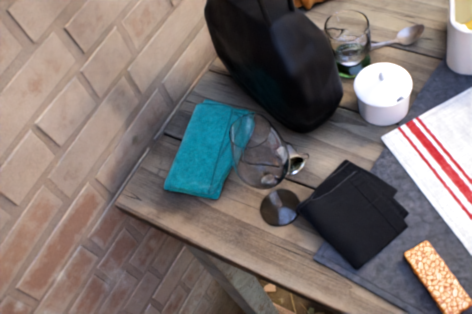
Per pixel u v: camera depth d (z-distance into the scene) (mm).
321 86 807
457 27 823
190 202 908
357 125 906
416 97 902
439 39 963
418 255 738
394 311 724
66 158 862
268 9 772
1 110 715
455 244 747
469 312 690
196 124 975
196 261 1396
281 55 764
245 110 973
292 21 761
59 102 807
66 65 795
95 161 929
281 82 787
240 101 1000
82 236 964
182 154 945
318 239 812
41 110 783
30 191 816
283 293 1811
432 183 807
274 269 804
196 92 1042
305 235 822
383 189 812
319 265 789
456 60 882
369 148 875
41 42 739
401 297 728
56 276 934
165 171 957
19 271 846
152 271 1224
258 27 770
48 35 746
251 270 815
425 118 873
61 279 943
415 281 734
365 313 733
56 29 755
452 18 836
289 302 1789
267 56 779
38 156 804
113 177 987
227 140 943
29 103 756
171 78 1041
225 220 872
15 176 775
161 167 964
